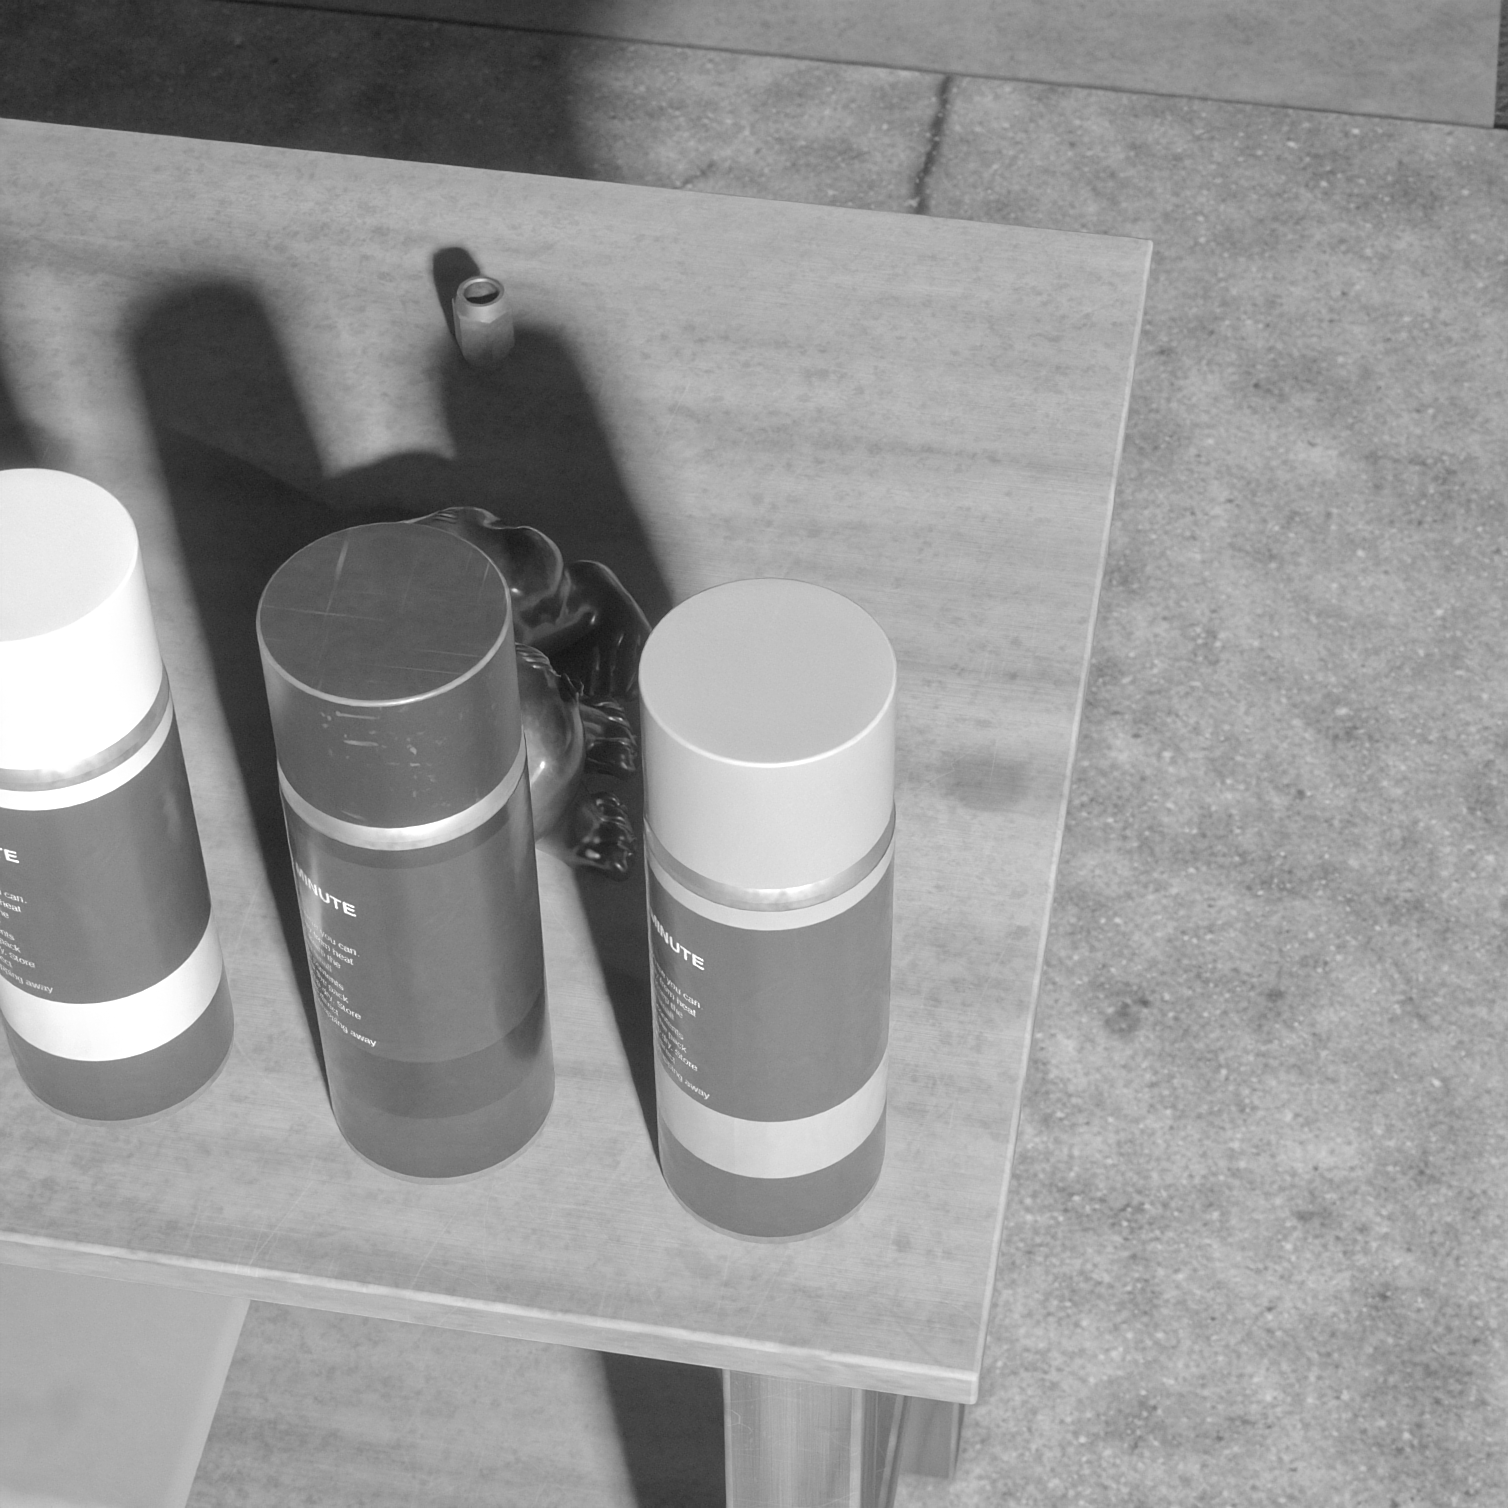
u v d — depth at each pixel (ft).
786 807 2.877
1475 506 7.661
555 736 3.520
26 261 4.317
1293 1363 6.233
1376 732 7.225
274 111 8.606
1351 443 7.795
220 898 3.645
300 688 2.901
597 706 3.763
